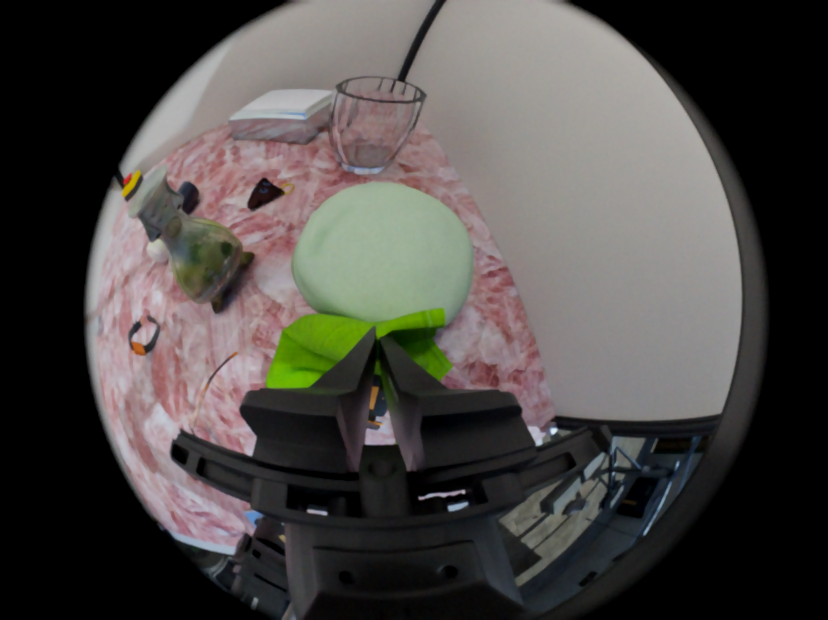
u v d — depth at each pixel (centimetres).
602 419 26.2
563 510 130.2
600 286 23.7
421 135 41.9
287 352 22.9
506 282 38.5
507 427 5.2
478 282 36.3
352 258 18.3
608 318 23.6
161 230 7.3
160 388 13.8
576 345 29.8
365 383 8.6
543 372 37.3
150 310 14.9
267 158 28.0
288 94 23.9
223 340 21.2
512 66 16.9
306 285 19.8
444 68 27.5
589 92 11.2
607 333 24.2
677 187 8.7
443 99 33.7
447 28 17.3
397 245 19.0
